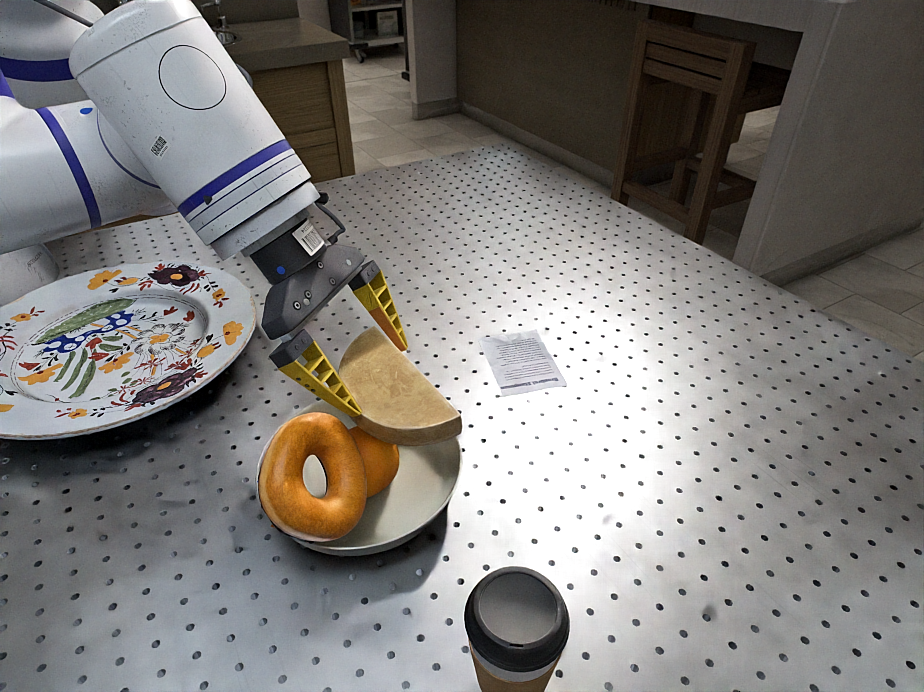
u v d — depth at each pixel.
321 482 0.585
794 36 2.187
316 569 0.516
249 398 0.686
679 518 0.554
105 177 0.492
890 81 1.838
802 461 0.606
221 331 0.733
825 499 0.569
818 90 1.675
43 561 0.525
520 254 0.942
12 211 0.460
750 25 2.312
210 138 0.420
